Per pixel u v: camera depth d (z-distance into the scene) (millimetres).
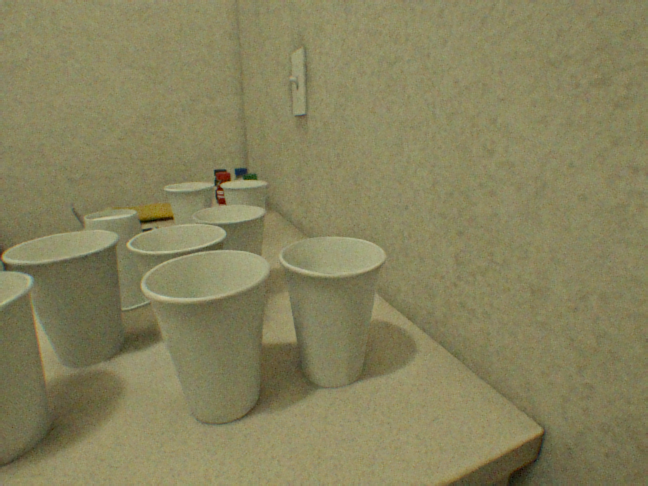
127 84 1014
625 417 197
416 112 337
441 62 297
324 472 218
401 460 226
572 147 206
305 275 244
